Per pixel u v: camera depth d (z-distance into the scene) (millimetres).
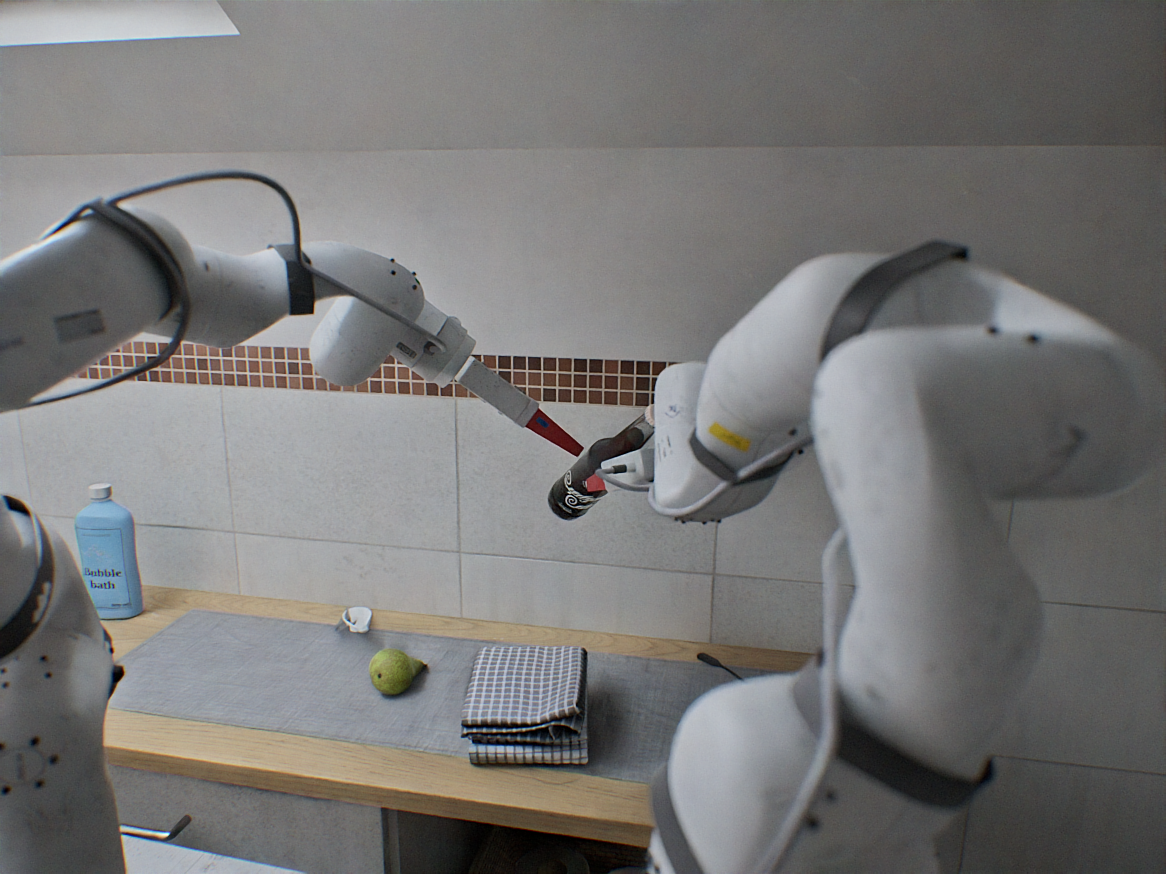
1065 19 833
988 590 335
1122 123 964
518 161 1146
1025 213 1037
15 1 1072
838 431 361
